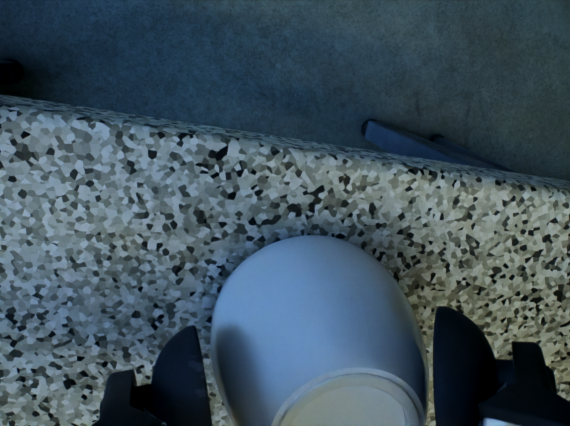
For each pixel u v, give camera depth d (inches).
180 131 6.07
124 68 32.73
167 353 4.91
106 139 5.83
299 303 5.19
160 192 6.11
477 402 4.35
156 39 32.49
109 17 31.69
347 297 5.23
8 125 5.62
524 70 36.86
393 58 35.16
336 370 4.61
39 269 6.17
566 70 37.35
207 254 6.44
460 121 37.32
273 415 4.68
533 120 38.17
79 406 6.83
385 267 6.89
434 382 4.36
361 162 6.44
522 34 36.03
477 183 6.75
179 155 6.01
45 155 5.78
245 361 5.12
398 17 34.37
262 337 5.10
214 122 34.64
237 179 6.21
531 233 7.07
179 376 4.61
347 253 6.02
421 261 6.95
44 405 6.74
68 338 6.50
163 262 6.39
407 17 34.46
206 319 6.72
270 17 33.13
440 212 6.76
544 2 35.56
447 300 7.20
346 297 5.22
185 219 6.26
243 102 34.53
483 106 37.23
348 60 34.74
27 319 6.34
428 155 25.40
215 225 6.34
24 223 5.98
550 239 7.15
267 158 6.19
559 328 7.66
